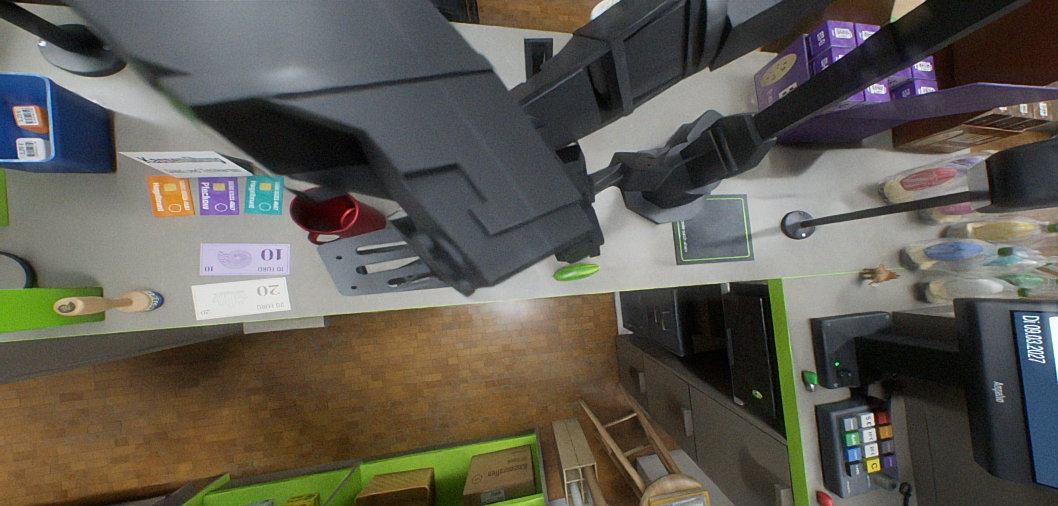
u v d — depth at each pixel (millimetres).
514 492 1020
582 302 1423
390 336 1255
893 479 470
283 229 362
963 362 362
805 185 518
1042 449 312
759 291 646
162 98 344
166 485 1090
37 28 291
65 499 1034
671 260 462
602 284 439
